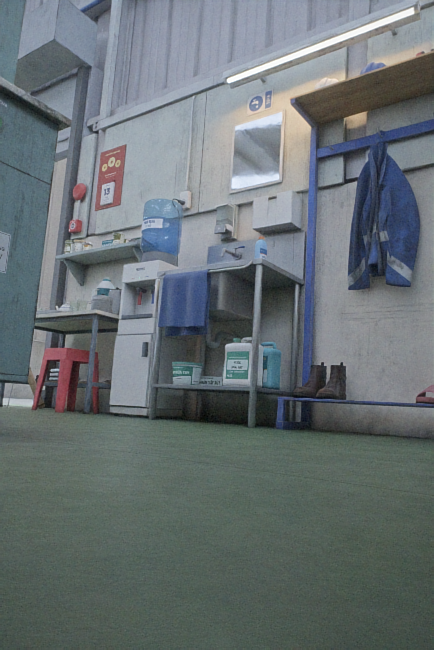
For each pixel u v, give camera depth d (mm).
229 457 954
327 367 2844
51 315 3392
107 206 4118
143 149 3996
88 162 4374
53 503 446
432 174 2692
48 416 2377
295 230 3114
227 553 326
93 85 4643
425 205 2686
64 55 4477
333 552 344
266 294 3155
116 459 809
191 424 2475
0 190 1131
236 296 2885
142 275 3186
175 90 3969
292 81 3282
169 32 4390
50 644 192
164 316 2828
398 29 2916
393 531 418
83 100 4571
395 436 2548
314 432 2421
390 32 2942
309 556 331
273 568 301
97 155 4374
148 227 3274
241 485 617
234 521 419
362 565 318
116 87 4529
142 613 225
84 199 4318
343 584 280
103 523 385
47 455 806
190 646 197
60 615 218
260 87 3426
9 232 1144
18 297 1155
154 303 3086
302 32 3547
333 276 2918
